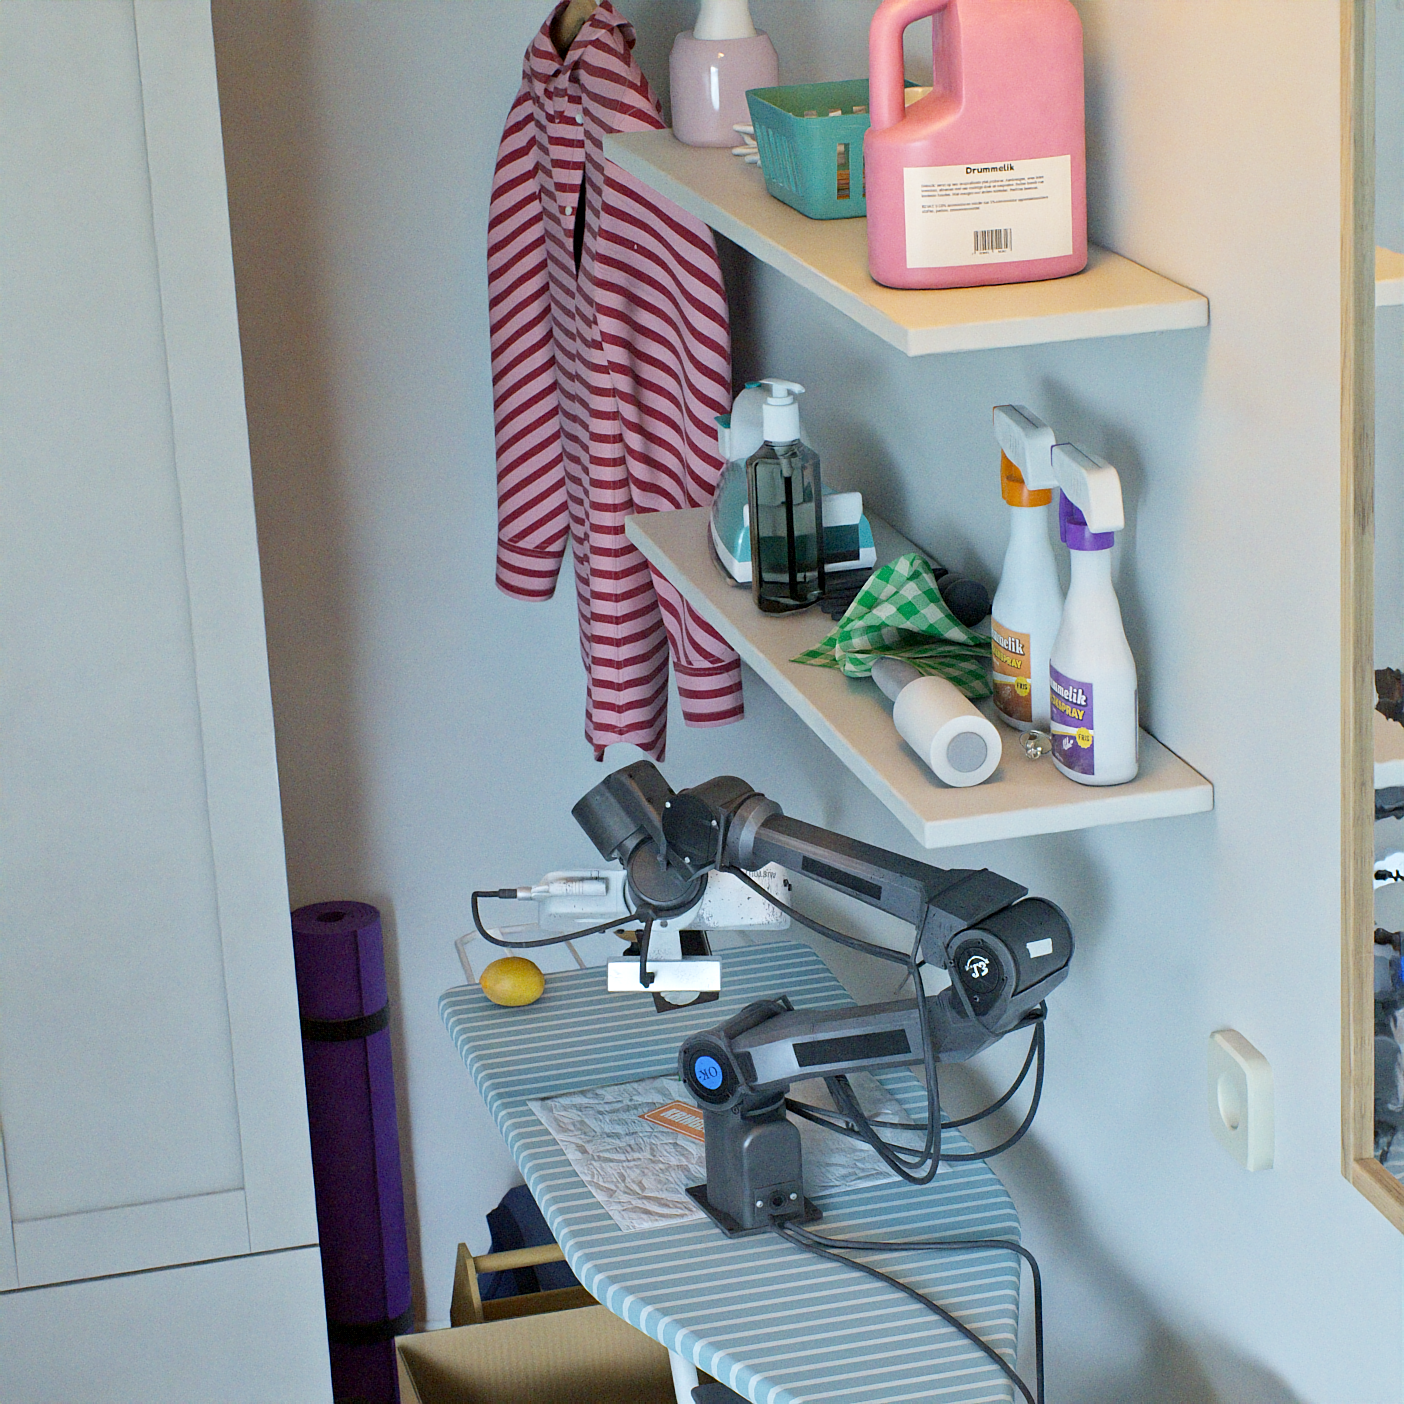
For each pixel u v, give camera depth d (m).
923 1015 2.789
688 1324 2.820
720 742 4.142
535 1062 3.308
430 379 4.352
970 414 3.127
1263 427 2.511
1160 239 2.654
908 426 3.304
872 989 3.649
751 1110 2.959
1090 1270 3.093
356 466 4.360
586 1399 3.892
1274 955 2.608
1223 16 2.492
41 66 3.554
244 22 4.190
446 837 4.512
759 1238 2.953
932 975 3.440
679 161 3.202
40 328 3.621
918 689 2.755
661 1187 3.049
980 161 2.614
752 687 3.970
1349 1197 2.528
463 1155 4.631
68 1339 3.908
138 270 3.629
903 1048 2.841
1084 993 3.021
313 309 4.297
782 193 2.978
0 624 3.691
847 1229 2.960
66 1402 3.927
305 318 4.298
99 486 3.677
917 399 3.268
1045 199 2.631
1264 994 2.635
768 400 3.090
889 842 3.526
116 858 3.786
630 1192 3.043
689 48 3.251
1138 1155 2.940
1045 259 2.643
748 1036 2.928
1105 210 2.755
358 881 4.500
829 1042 2.884
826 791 3.727
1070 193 2.639
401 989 4.552
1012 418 2.777
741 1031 2.952
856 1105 3.140
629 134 3.350
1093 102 2.752
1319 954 2.528
